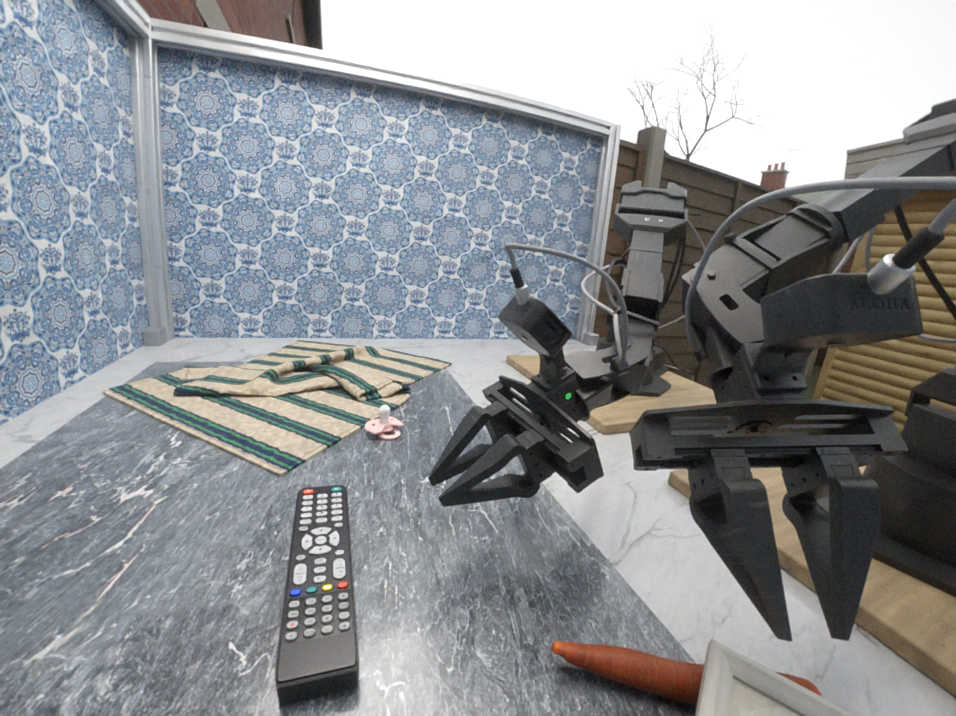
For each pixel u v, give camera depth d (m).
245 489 0.369
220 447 0.432
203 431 0.459
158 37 0.669
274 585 0.266
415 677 0.215
